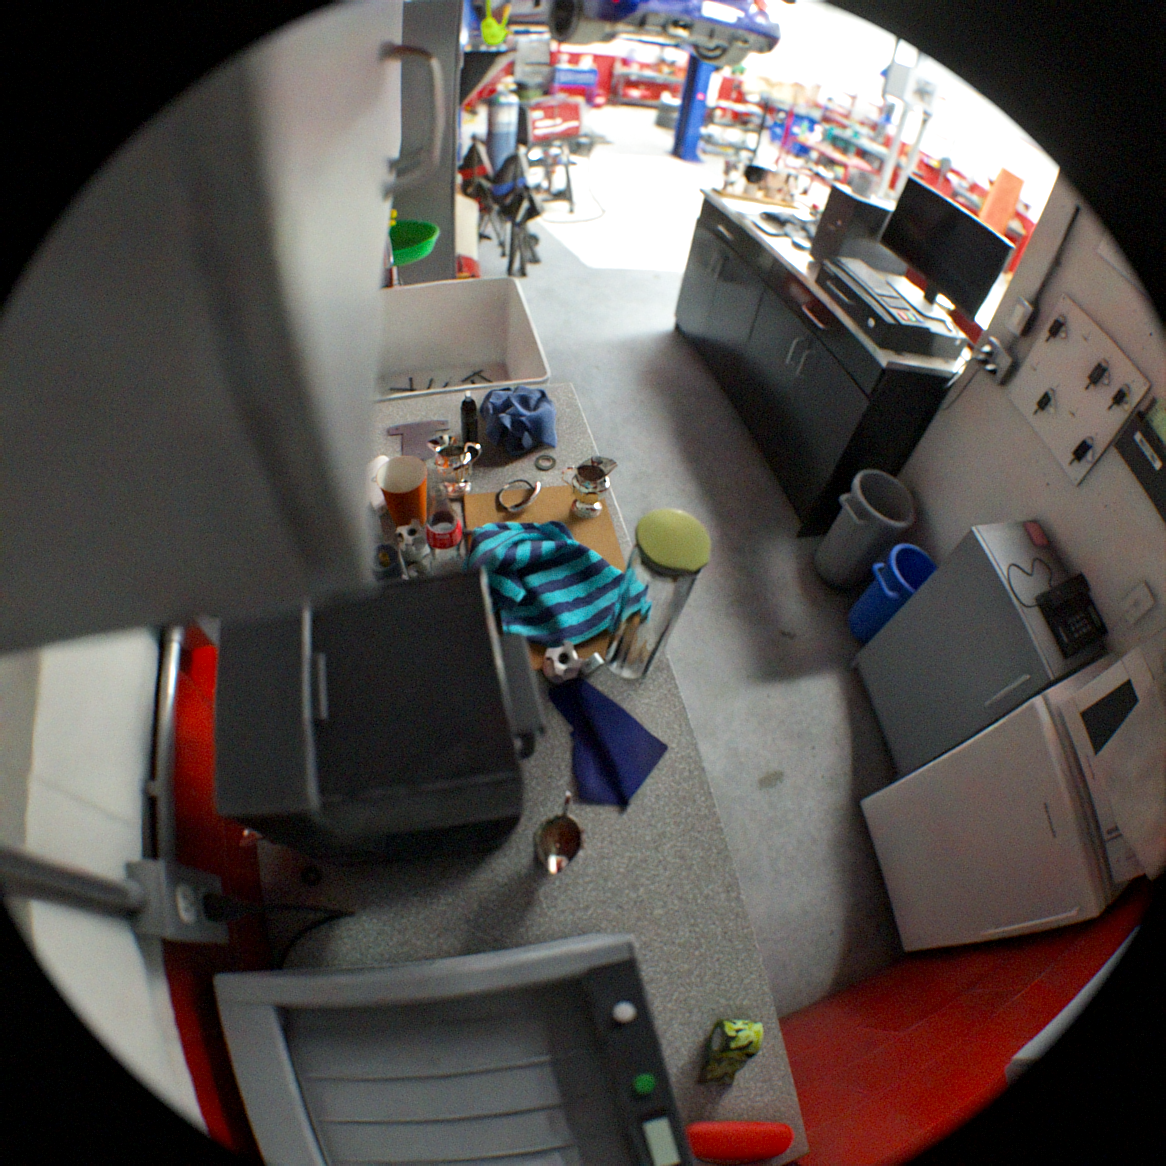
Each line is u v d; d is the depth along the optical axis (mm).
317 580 197
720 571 2093
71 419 105
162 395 113
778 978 1348
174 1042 283
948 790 1214
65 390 97
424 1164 306
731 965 617
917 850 1328
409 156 391
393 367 1678
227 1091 314
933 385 1578
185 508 148
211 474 141
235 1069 308
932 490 1784
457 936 614
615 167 4961
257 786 376
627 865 684
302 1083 333
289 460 149
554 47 6981
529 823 702
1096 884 710
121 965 268
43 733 269
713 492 2305
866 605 1893
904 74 2688
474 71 1843
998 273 1162
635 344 2844
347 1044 367
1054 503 1247
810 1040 987
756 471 2405
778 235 1924
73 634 176
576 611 854
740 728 1773
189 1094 257
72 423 106
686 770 759
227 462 140
